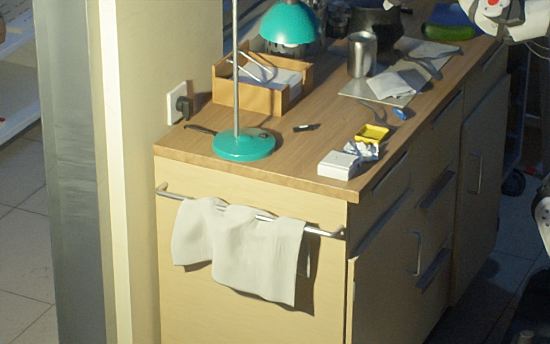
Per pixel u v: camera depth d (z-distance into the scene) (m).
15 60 5.816
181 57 3.591
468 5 3.567
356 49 3.788
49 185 3.505
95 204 3.519
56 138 3.484
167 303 3.706
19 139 5.504
